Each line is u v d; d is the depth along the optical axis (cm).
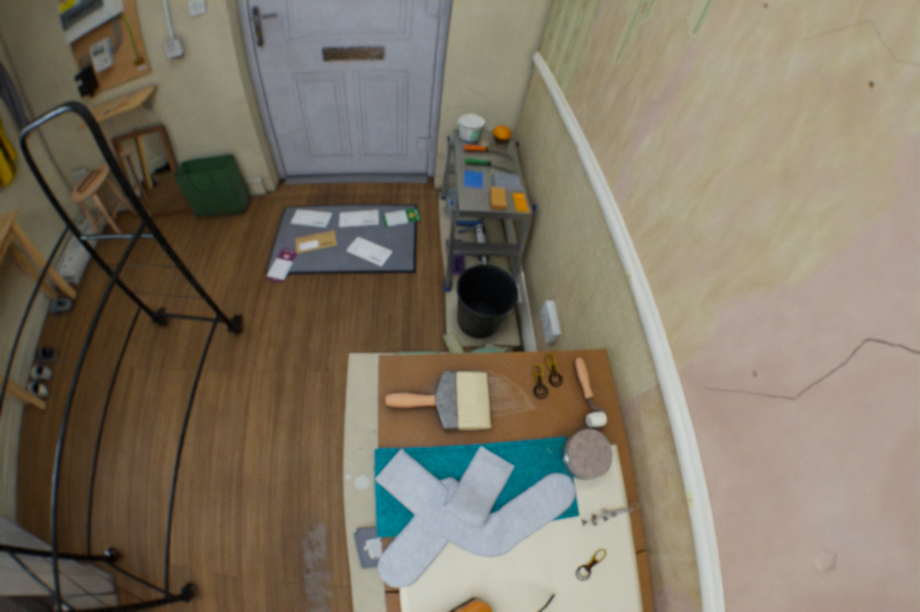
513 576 61.1
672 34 57.8
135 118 119.1
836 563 27.4
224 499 113.3
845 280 32.5
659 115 68.0
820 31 25.8
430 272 181.2
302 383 143.1
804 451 37.8
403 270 178.4
